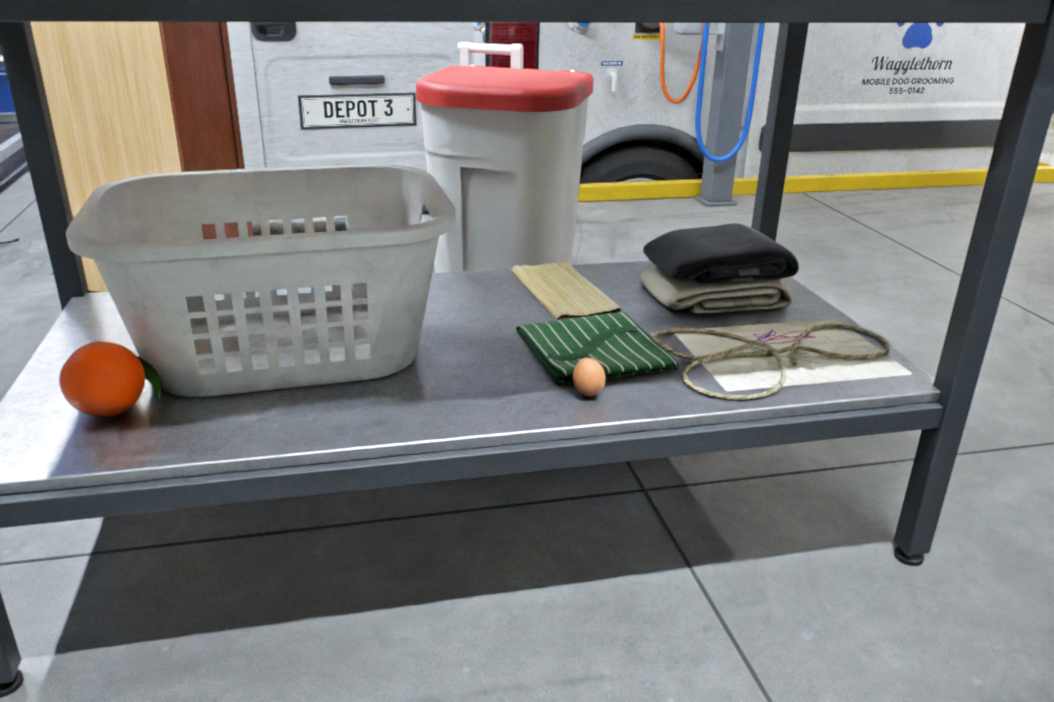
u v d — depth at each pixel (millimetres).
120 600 1225
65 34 1854
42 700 1063
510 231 1729
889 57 3349
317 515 1415
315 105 3065
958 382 1186
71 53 1870
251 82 2967
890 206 3193
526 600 1241
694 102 3368
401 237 1075
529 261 1743
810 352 1320
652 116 3356
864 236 2852
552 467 1106
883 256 2669
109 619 1191
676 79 3313
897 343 2078
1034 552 1362
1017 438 1682
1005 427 1720
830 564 1326
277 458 1030
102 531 1366
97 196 1187
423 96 1641
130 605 1216
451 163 1684
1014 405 1804
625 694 1088
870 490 1510
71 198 2029
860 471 1565
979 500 1489
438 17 844
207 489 1012
